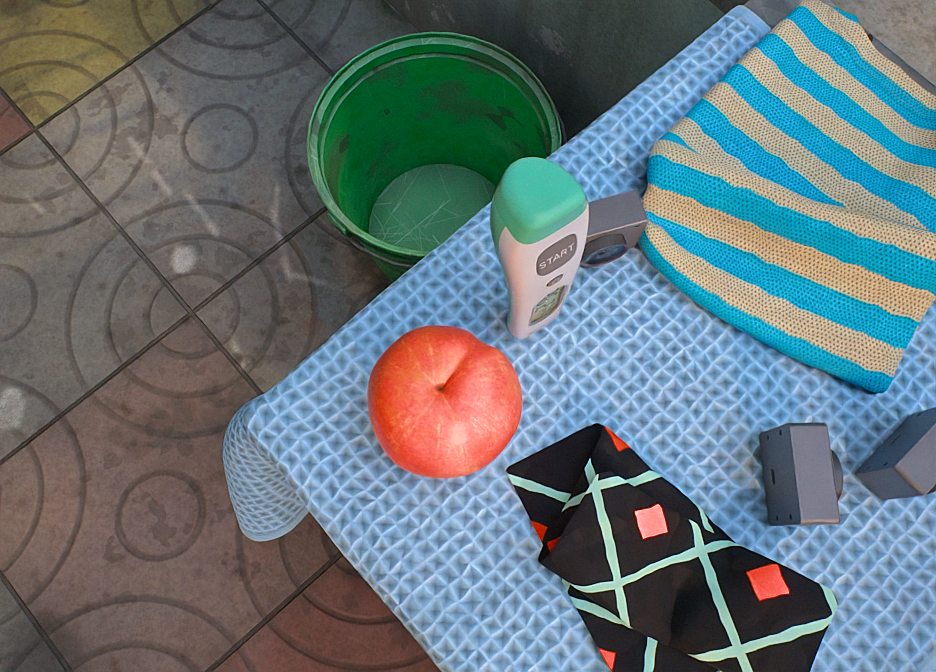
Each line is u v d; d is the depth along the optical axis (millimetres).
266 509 555
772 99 494
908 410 450
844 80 505
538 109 899
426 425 375
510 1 927
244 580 982
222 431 1032
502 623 419
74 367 1056
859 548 429
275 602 975
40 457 1024
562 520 425
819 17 517
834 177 478
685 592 416
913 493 400
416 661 956
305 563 987
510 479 437
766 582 399
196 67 1182
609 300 468
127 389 1048
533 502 432
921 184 465
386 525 432
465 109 1008
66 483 1015
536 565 427
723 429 447
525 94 911
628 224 434
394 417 379
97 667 955
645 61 801
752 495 437
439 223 1106
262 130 1153
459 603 421
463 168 1129
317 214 1116
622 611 409
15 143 1148
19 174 1134
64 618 970
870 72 511
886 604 421
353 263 1096
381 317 464
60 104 1165
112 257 1099
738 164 482
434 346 385
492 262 474
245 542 994
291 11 1208
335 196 912
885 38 613
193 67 1182
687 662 412
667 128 499
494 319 465
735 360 458
